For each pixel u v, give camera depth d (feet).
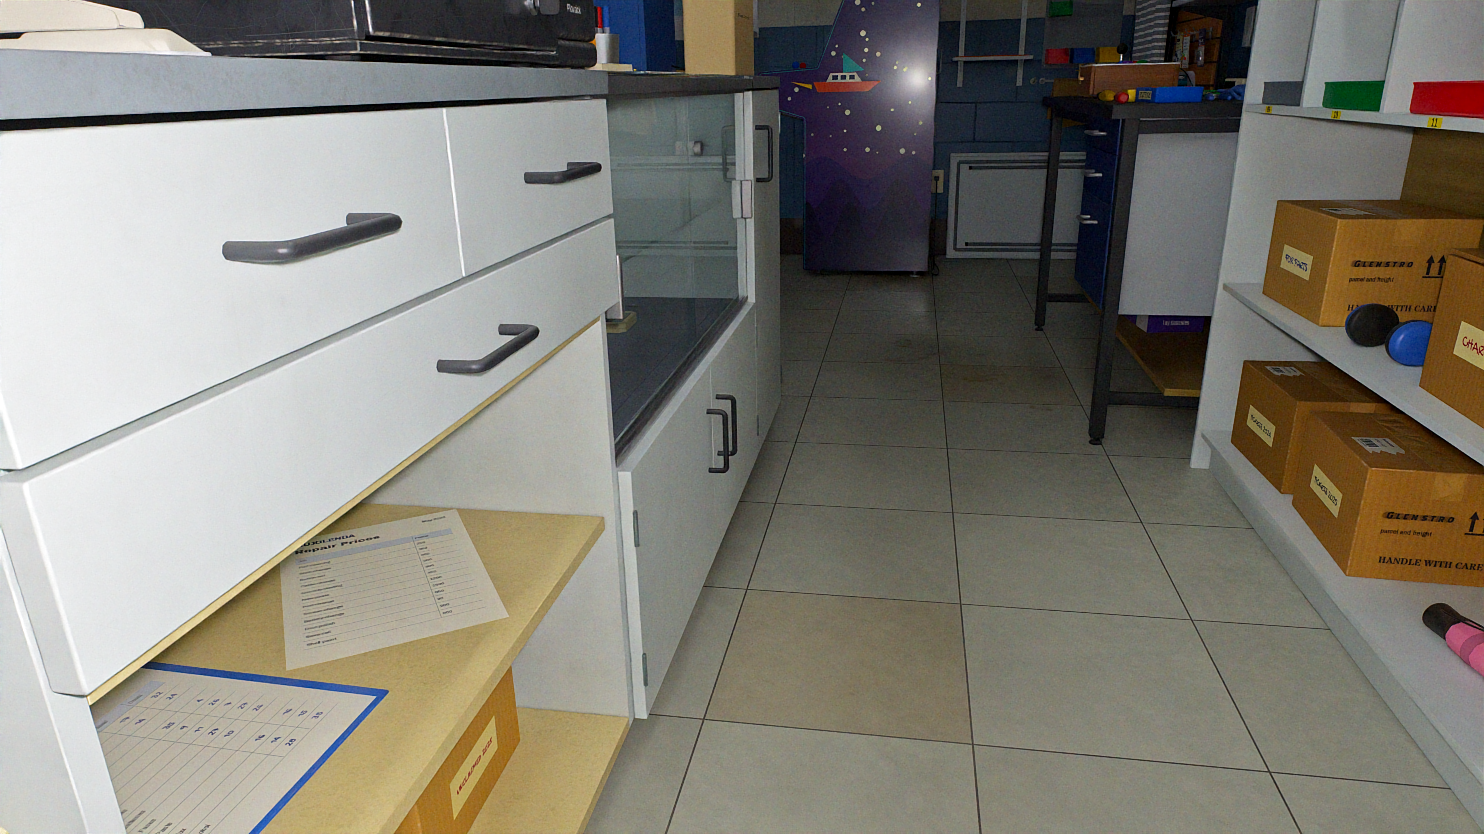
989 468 7.738
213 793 2.405
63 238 1.249
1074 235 16.495
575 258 3.173
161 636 1.442
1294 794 4.165
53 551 1.252
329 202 1.818
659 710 4.826
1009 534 6.608
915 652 5.267
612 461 3.874
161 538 1.435
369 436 1.985
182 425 1.468
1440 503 5.057
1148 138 7.412
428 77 2.150
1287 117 6.705
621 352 5.610
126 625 1.375
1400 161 6.674
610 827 4.069
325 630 3.145
